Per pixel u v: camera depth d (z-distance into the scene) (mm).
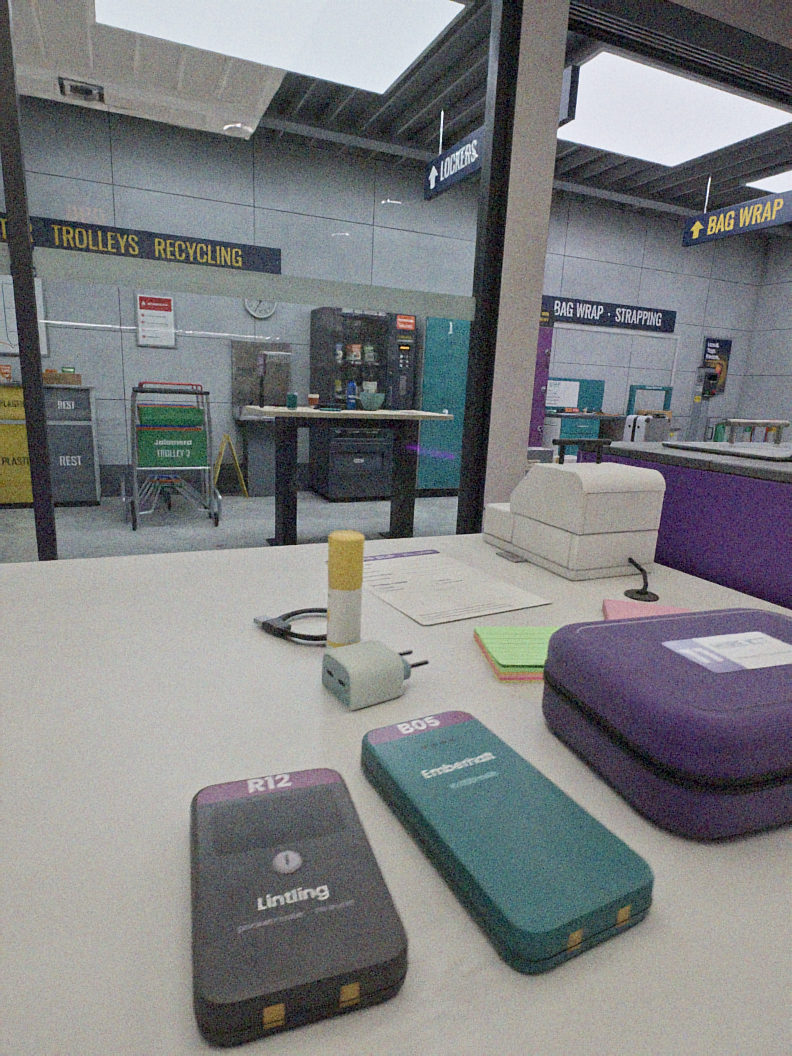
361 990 195
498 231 2087
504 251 2071
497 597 600
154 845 264
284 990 186
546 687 366
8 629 478
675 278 7838
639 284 7635
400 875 254
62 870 249
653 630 372
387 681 389
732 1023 199
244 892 220
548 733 365
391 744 313
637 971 216
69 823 275
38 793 294
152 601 551
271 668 432
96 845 263
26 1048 183
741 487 663
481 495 2276
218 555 705
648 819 294
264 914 211
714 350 8362
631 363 7868
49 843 263
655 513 690
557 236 7024
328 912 213
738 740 266
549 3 1938
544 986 209
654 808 284
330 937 204
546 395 6698
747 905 246
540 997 205
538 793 280
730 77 2591
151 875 248
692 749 269
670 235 7653
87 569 633
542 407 6713
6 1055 181
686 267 7868
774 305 8261
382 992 198
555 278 7139
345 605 424
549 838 252
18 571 617
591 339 7536
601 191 6371
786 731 274
